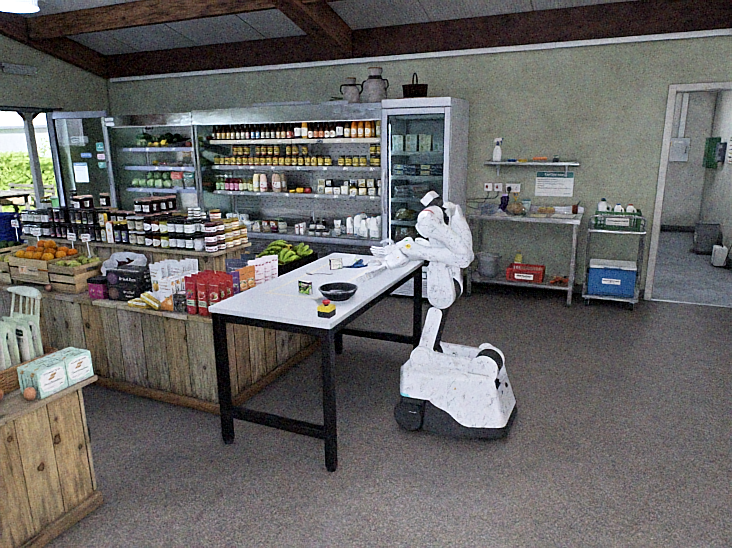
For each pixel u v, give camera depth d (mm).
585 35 5140
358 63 6202
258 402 3461
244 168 6444
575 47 5259
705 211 8801
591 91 5289
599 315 5050
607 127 5303
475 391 2905
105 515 2431
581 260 5689
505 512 2416
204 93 7173
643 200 5320
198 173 6480
